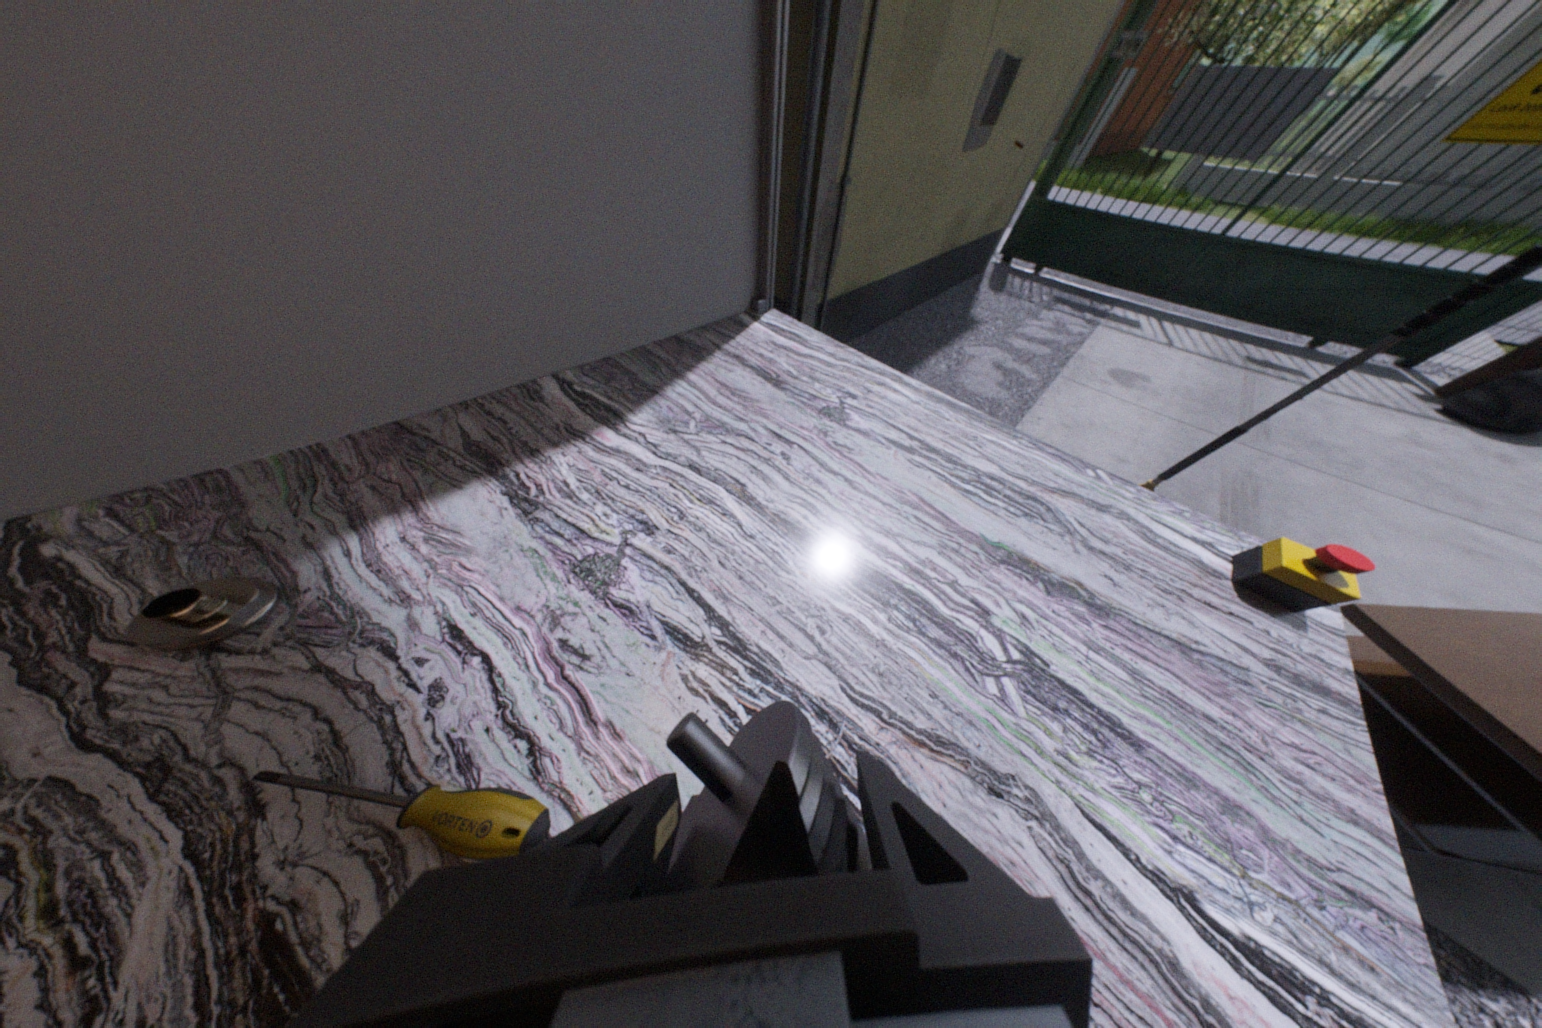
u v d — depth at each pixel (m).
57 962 0.237
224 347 0.398
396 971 0.052
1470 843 1.018
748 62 0.590
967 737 0.347
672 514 0.473
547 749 0.306
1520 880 1.128
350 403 0.481
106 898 0.250
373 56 0.367
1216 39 8.611
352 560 0.390
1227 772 0.358
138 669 0.320
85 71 0.303
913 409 0.694
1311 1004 0.277
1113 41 3.268
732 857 0.079
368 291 0.438
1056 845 0.307
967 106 2.186
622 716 0.326
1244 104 3.087
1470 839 1.023
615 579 0.407
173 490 0.420
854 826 0.103
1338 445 2.488
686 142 0.584
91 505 0.402
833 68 1.422
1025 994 0.065
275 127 0.353
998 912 0.070
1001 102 2.433
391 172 0.405
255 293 0.391
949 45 1.809
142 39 0.308
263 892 0.253
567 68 0.453
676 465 0.530
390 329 0.466
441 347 0.509
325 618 0.354
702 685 0.348
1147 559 0.515
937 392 0.743
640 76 0.504
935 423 0.673
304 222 0.387
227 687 0.316
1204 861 0.314
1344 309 3.306
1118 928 0.283
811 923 0.051
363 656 0.337
